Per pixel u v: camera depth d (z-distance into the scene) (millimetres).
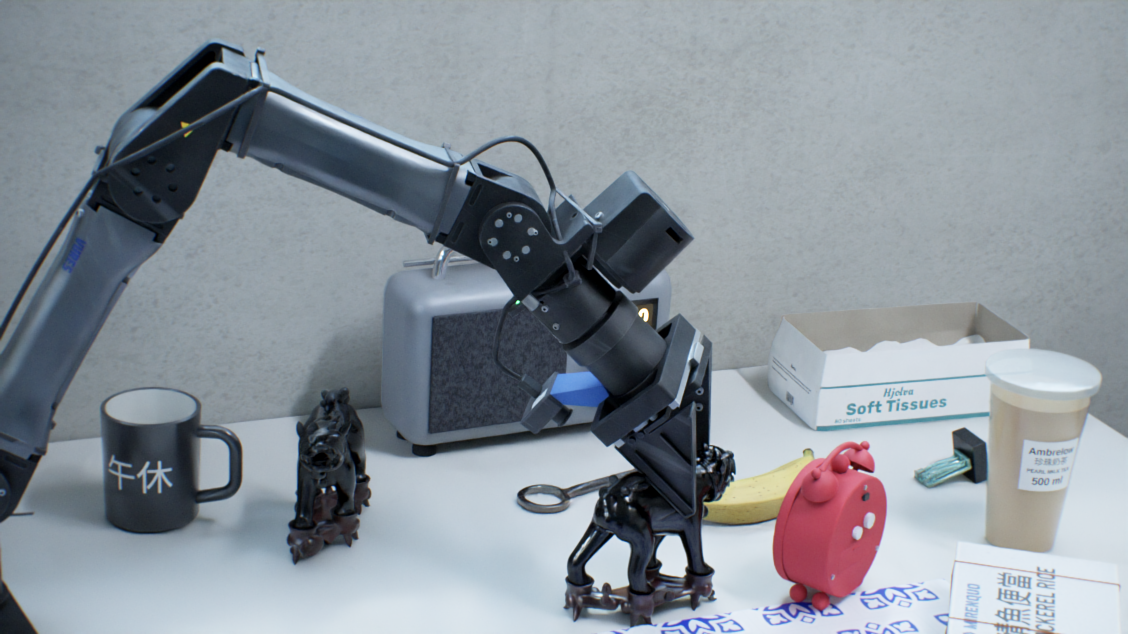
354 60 1867
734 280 2104
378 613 1618
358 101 1882
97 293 1485
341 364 1964
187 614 1599
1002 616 1573
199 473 1738
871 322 2108
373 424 1950
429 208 1505
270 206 1883
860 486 1642
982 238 2209
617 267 1545
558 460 1900
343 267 1931
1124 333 2331
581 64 1957
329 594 1641
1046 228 2238
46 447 1522
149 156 1440
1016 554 1671
